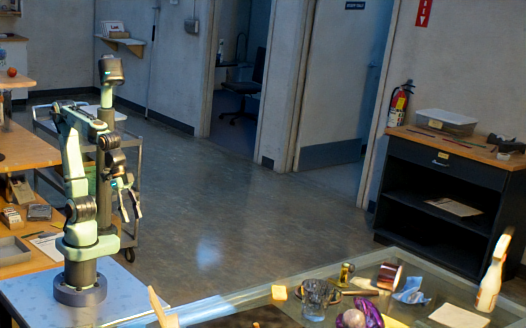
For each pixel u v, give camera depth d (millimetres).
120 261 4112
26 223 3398
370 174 5024
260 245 4421
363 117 6168
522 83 3877
